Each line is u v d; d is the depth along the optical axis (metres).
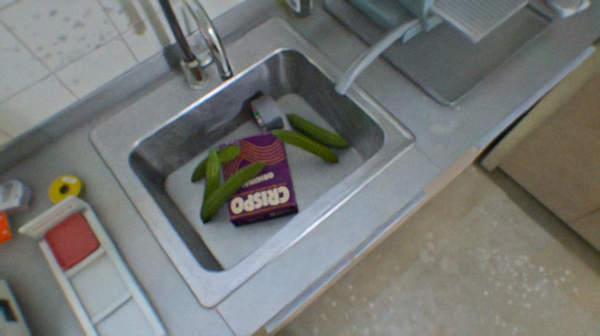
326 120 1.031
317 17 0.968
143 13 0.765
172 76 0.905
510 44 0.906
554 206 1.519
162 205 0.811
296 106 1.059
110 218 0.762
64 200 0.714
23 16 0.625
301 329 1.490
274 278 0.702
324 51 0.921
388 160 0.790
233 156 0.874
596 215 1.377
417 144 0.808
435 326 1.479
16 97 0.717
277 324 0.703
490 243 1.605
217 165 0.875
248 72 0.910
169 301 0.691
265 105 0.945
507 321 1.478
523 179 1.564
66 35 0.695
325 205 0.755
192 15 0.540
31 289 0.708
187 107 0.864
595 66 1.074
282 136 0.909
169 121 0.852
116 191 0.786
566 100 1.211
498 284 1.535
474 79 0.867
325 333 1.481
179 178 0.979
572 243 1.594
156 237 0.739
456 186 1.716
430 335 1.466
